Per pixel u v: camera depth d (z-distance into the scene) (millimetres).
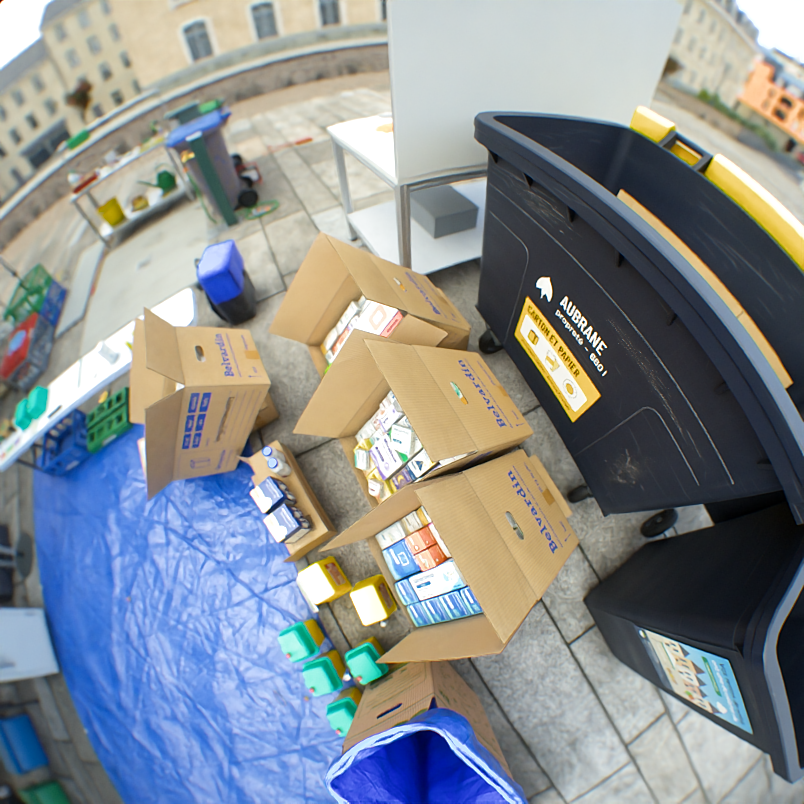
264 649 1060
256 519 1293
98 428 1399
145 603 1087
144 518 1262
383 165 1021
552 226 694
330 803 738
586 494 1165
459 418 820
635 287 548
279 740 876
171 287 1924
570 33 556
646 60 660
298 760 838
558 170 522
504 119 683
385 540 1044
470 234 1701
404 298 1014
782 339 611
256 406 1119
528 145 560
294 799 731
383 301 883
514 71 688
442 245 1653
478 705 861
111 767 591
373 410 1151
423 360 893
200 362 916
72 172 1482
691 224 771
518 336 1147
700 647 442
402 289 1127
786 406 293
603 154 870
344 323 1309
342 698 895
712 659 399
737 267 680
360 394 1026
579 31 547
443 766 625
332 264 1093
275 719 922
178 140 1439
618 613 834
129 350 1167
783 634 468
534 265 852
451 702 653
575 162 883
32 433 985
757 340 691
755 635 283
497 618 531
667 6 377
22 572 1007
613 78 754
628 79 760
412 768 617
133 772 623
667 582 734
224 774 749
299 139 3030
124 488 1319
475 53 602
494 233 961
